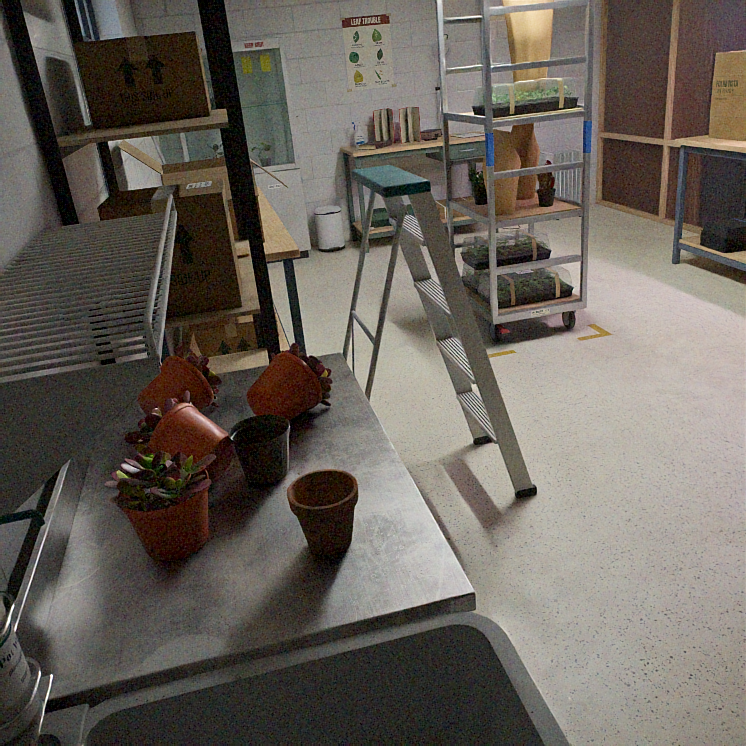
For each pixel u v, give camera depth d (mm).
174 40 1901
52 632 905
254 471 1168
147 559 1026
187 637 873
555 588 2137
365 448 1263
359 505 1100
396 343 4130
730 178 5504
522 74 3778
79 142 1577
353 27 6019
